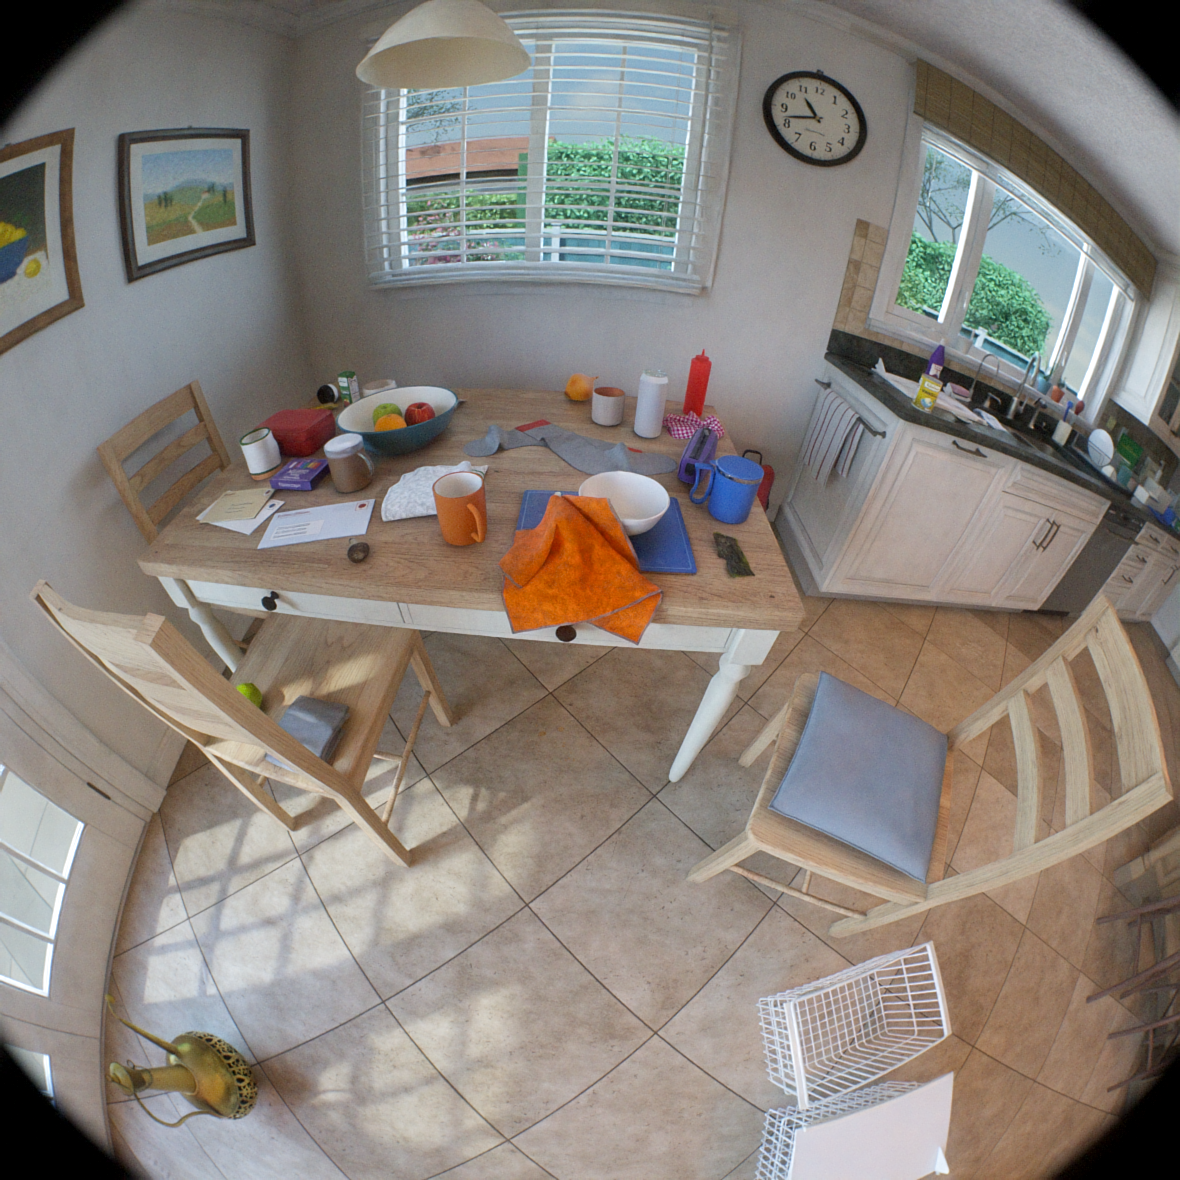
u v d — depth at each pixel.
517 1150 0.424
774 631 0.684
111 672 0.435
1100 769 1.062
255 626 1.444
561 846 1.030
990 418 1.251
